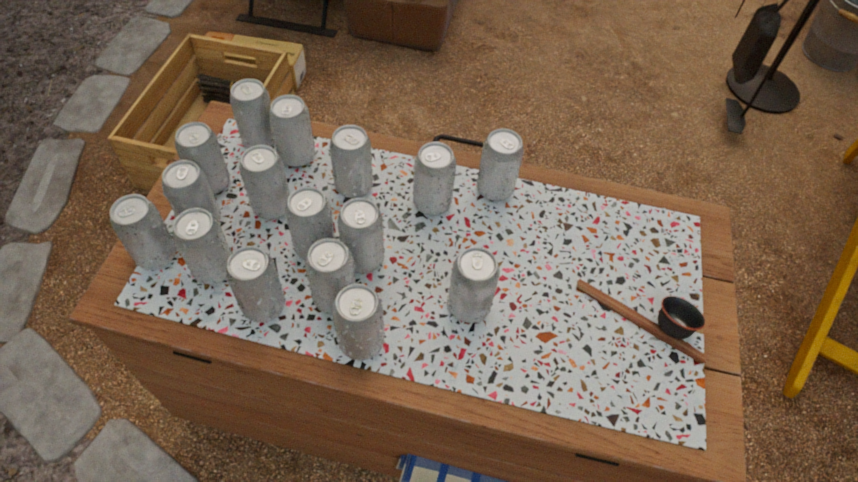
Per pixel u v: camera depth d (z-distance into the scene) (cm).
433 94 195.0
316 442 112.8
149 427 129.0
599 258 96.9
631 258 97.1
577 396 83.1
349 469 126.0
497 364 85.5
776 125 194.2
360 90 194.6
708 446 80.0
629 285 94.1
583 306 91.6
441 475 103.2
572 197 104.1
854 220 172.0
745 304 153.7
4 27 207.8
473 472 103.4
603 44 214.8
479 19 220.0
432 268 94.4
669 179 177.9
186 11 216.1
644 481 86.4
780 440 133.1
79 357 137.5
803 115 197.9
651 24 223.6
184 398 110.6
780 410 137.2
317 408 94.8
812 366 144.1
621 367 85.9
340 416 95.3
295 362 84.6
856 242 144.7
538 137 185.6
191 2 219.0
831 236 168.1
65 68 195.4
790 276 159.4
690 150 185.5
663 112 195.1
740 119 187.5
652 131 189.6
